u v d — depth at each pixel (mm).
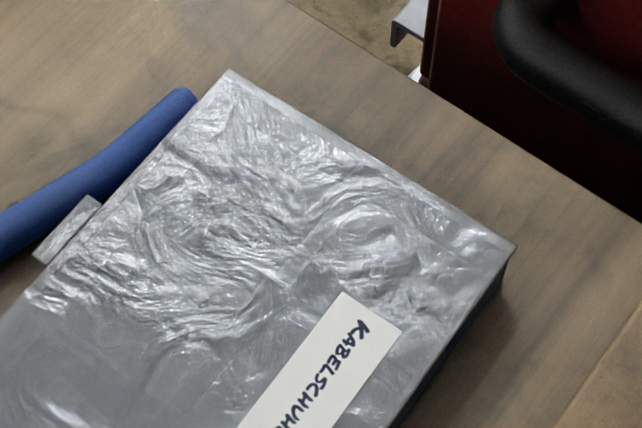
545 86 426
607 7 441
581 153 521
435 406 340
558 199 372
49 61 398
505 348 349
